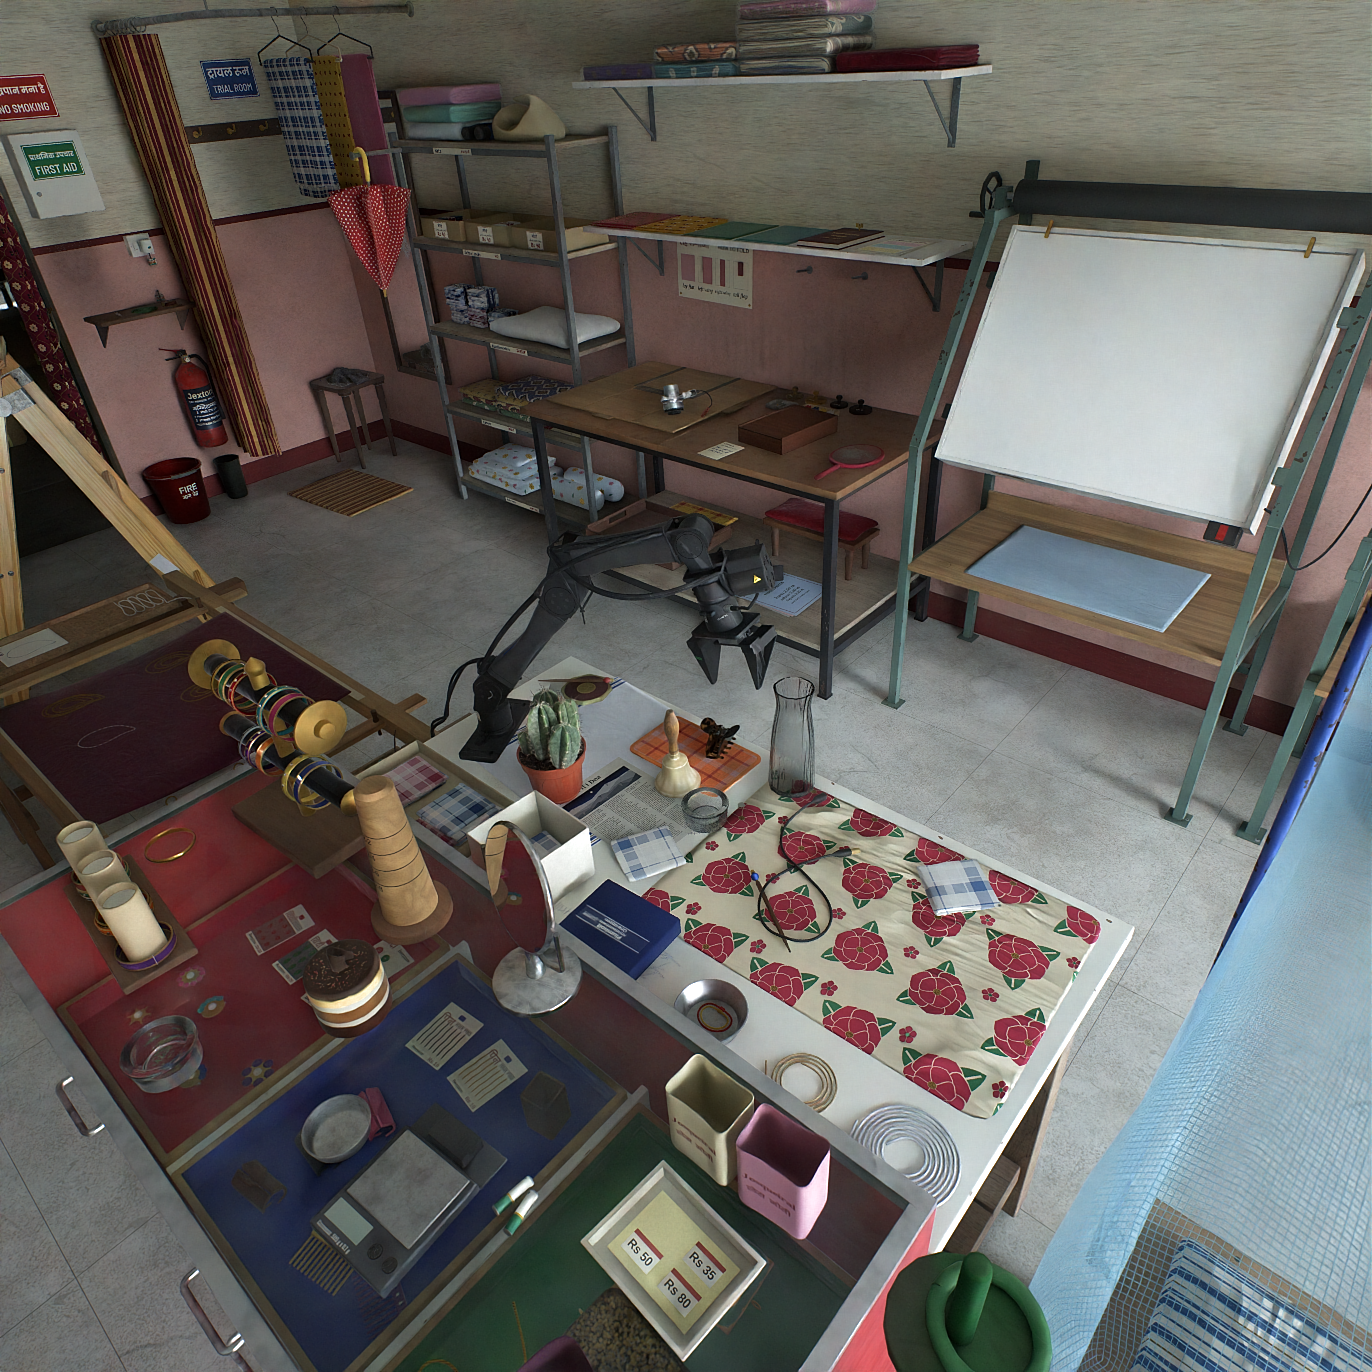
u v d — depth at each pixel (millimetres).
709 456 2951
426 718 3146
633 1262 864
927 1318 297
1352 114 2104
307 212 4745
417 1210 899
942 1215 1033
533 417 3468
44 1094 2050
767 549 3615
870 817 1559
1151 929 2271
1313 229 2067
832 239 2828
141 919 1147
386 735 3078
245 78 4332
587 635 3538
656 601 3728
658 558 1490
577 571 1534
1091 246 2358
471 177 4082
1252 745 2819
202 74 4203
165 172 3934
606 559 1510
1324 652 2256
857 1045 1210
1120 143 2425
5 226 3865
